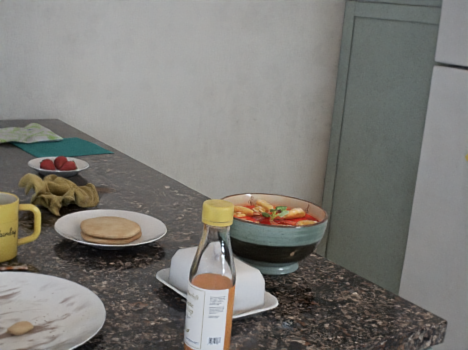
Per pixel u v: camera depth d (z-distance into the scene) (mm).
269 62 2806
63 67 2343
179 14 2532
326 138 3078
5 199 1141
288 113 2925
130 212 1344
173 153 2666
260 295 1000
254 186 2923
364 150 2908
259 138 2874
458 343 2351
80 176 1654
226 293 836
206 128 2720
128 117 2524
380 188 2846
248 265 1018
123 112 2508
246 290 981
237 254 1149
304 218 1217
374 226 2888
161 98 2578
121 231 1221
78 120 2420
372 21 2819
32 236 1141
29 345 844
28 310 936
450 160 2334
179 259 1045
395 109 2749
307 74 2929
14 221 1100
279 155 2955
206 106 2695
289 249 1109
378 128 2833
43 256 1143
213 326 841
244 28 2701
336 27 2952
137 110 2537
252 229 1097
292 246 1107
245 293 981
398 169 2757
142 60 2497
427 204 2430
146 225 1305
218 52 2663
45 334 875
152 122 2583
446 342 2394
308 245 1124
